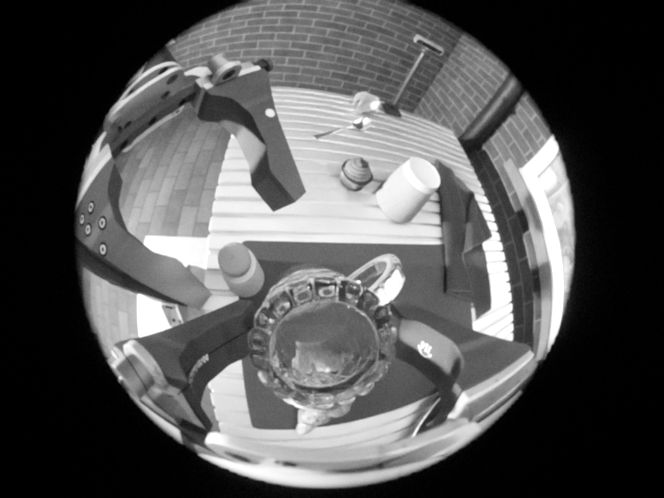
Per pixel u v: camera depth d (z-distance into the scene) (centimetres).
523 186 64.6
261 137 9.4
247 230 35.1
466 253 44.5
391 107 59.4
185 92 7.3
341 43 98.4
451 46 79.8
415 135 58.6
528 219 63.4
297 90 54.5
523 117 52.5
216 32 67.8
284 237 36.1
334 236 39.7
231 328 8.9
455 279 40.1
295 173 10.4
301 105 51.4
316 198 40.5
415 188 34.8
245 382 25.5
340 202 41.8
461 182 55.2
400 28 78.2
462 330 7.2
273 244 35.0
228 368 25.9
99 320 59.1
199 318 8.3
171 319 45.3
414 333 8.8
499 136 77.2
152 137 118.5
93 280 67.1
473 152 101.0
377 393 28.9
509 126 66.9
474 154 100.5
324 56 109.5
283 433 22.9
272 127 9.7
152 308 44.9
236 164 39.4
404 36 85.3
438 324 8.1
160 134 121.3
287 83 130.4
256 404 24.3
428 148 57.8
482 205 55.0
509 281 77.5
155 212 100.4
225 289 30.6
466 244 44.3
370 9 64.1
